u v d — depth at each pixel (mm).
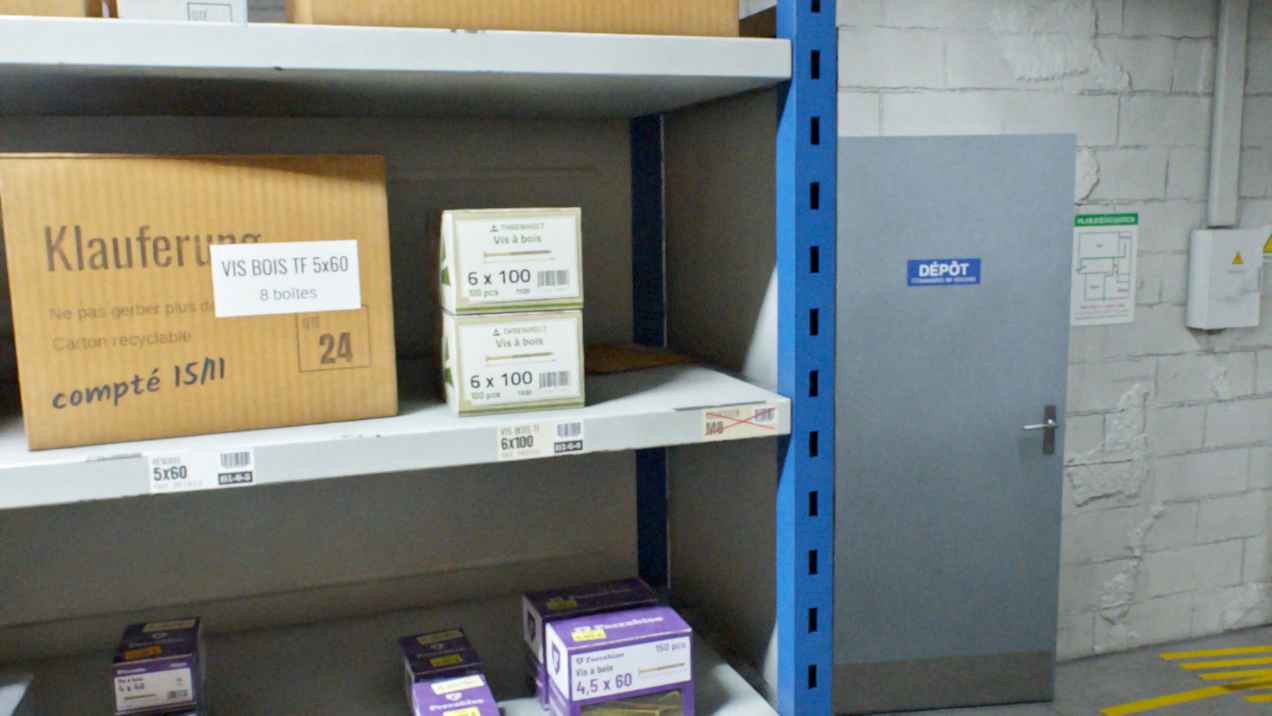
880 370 3693
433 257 893
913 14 3689
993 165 3634
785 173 856
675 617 923
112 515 1093
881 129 3709
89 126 1040
